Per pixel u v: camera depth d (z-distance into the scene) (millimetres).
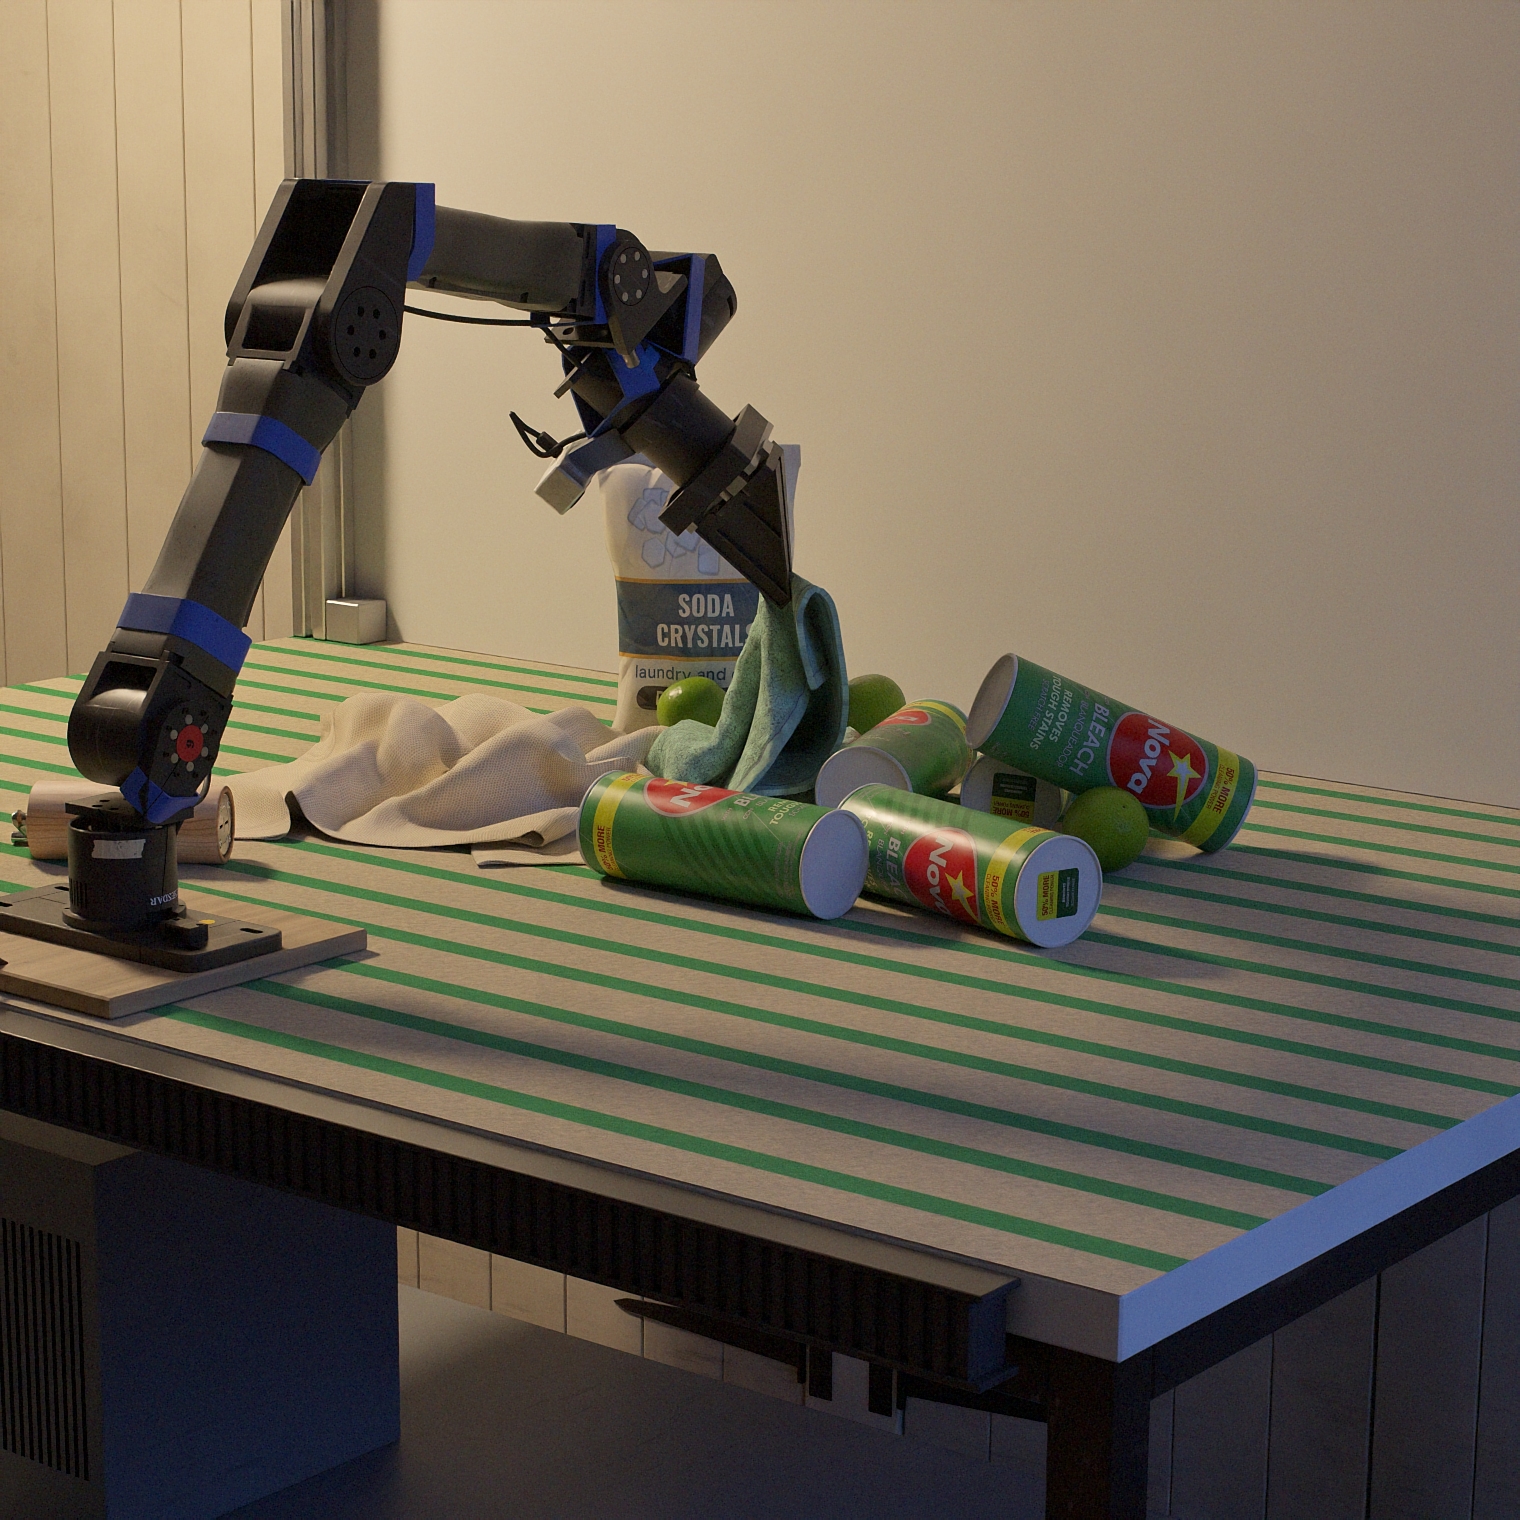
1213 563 2509
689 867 2104
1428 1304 2760
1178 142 2473
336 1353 2675
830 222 2673
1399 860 2237
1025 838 2010
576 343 2241
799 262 2698
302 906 2101
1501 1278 2719
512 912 2089
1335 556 2447
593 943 2019
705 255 2294
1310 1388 2834
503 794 2305
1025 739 2188
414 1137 1668
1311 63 2397
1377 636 2436
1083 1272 1481
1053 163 2540
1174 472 2518
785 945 2017
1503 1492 2748
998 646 2638
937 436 2643
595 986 1926
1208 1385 2890
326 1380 2670
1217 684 2523
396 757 2357
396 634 3033
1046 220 2552
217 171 3304
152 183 3355
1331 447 2435
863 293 2665
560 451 2313
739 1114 1697
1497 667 2382
